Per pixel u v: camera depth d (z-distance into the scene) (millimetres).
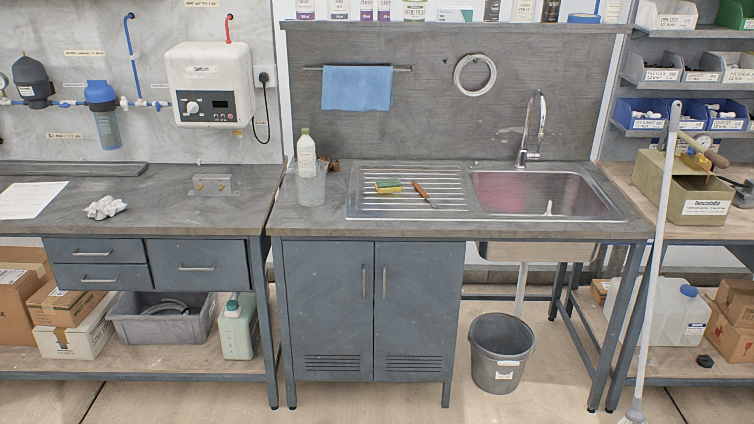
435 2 2357
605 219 1836
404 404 2242
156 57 2038
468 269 2959
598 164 2286
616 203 1952
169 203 1922
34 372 2132
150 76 2072
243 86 1899
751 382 2122
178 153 2225
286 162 2291
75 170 2165
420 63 2113
